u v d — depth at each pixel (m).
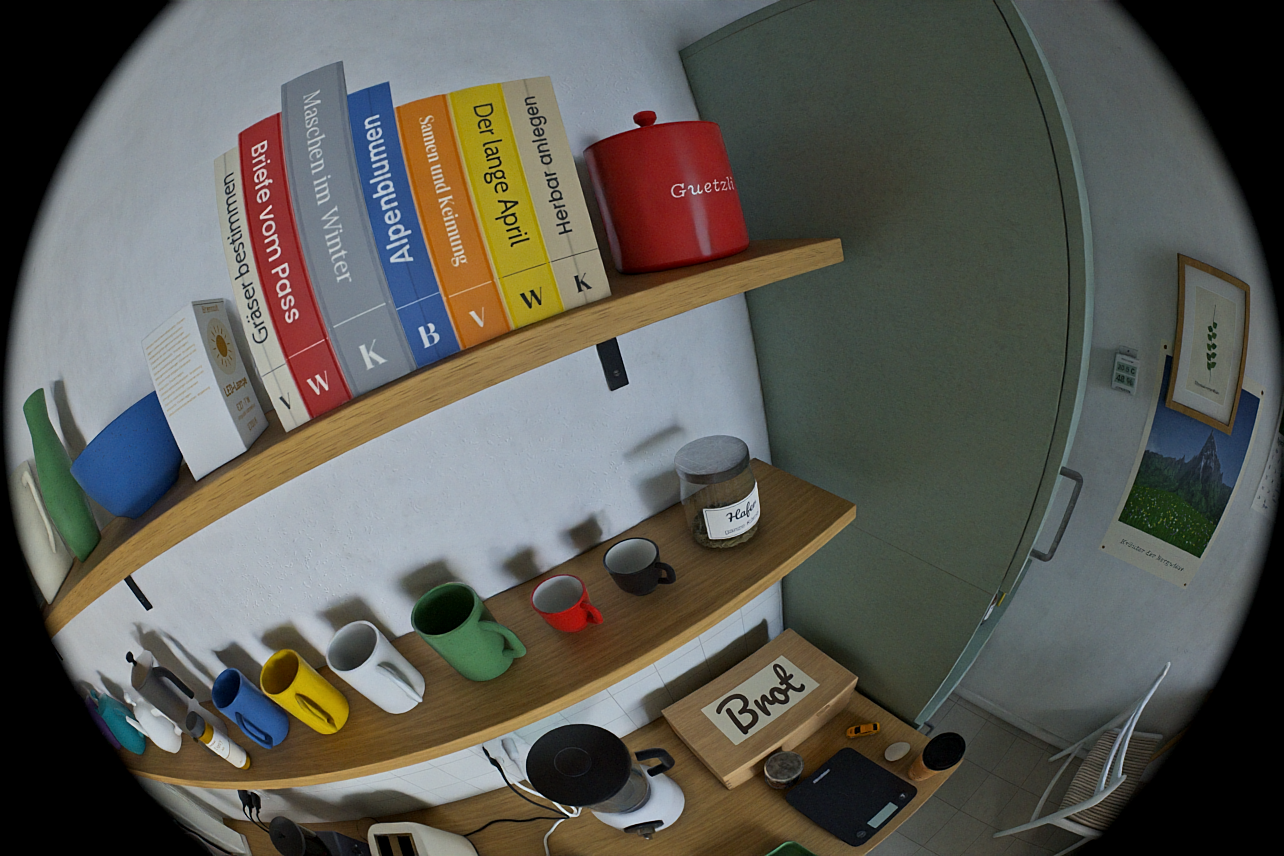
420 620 0.381
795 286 0.502
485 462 0.471
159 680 0.155
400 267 0.226
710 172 0.329
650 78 0.430
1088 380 0.559
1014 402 0.305
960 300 0.322
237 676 0.273
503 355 0.256
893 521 0.509
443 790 0.548
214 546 0.302
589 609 0.409
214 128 0.187
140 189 0.144
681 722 0.638
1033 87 0.142
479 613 0.377
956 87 0.205
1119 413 0.494
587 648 0.415
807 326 0.515
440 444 0.440
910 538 0.490
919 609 0.507
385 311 0.229
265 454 0.189
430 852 0.329
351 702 0.345
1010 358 0.295
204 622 0.288
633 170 0.323
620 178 0.331
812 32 0.276
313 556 0.382
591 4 0.353
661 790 0.513
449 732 0.317
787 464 0.670
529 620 0.467
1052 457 0.279
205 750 0.163
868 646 0.646
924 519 0.459
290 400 0.208
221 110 0.182
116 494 0.124
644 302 0.293
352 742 0.286
